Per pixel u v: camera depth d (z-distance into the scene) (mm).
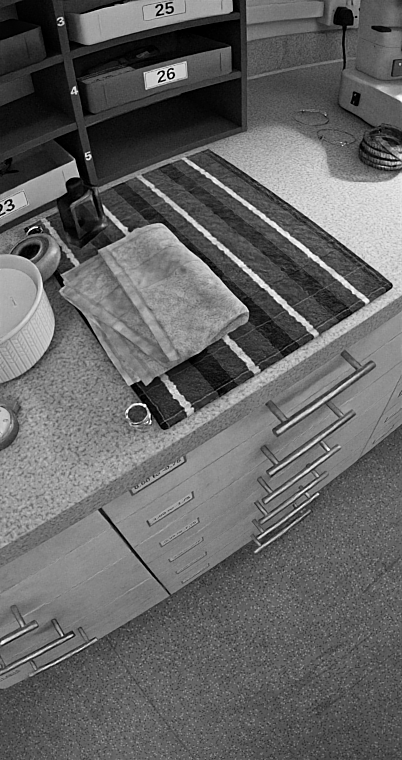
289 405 637
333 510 1287
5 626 609
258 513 970
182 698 1010
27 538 398
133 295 497
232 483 725
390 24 632
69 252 590
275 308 520
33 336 460
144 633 1113
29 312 441
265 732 947
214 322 462
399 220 613
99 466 426
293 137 750
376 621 1099
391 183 667
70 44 517
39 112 614
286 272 552
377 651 1051
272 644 1086
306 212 624
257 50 872
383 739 902
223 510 799
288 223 604
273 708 985
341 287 535
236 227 602
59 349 505
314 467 791
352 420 905
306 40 912
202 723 969
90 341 509
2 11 528
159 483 560
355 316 515
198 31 681
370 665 1030
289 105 830
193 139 730
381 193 651
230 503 794
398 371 874
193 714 984
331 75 938
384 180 671
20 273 495
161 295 496
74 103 556
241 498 812
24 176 687
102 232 609
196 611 1145
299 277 546
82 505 416
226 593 1170
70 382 480
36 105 634
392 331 693
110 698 1009
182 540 785
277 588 1172
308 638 1089
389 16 619
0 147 558
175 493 612
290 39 889
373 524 1255
